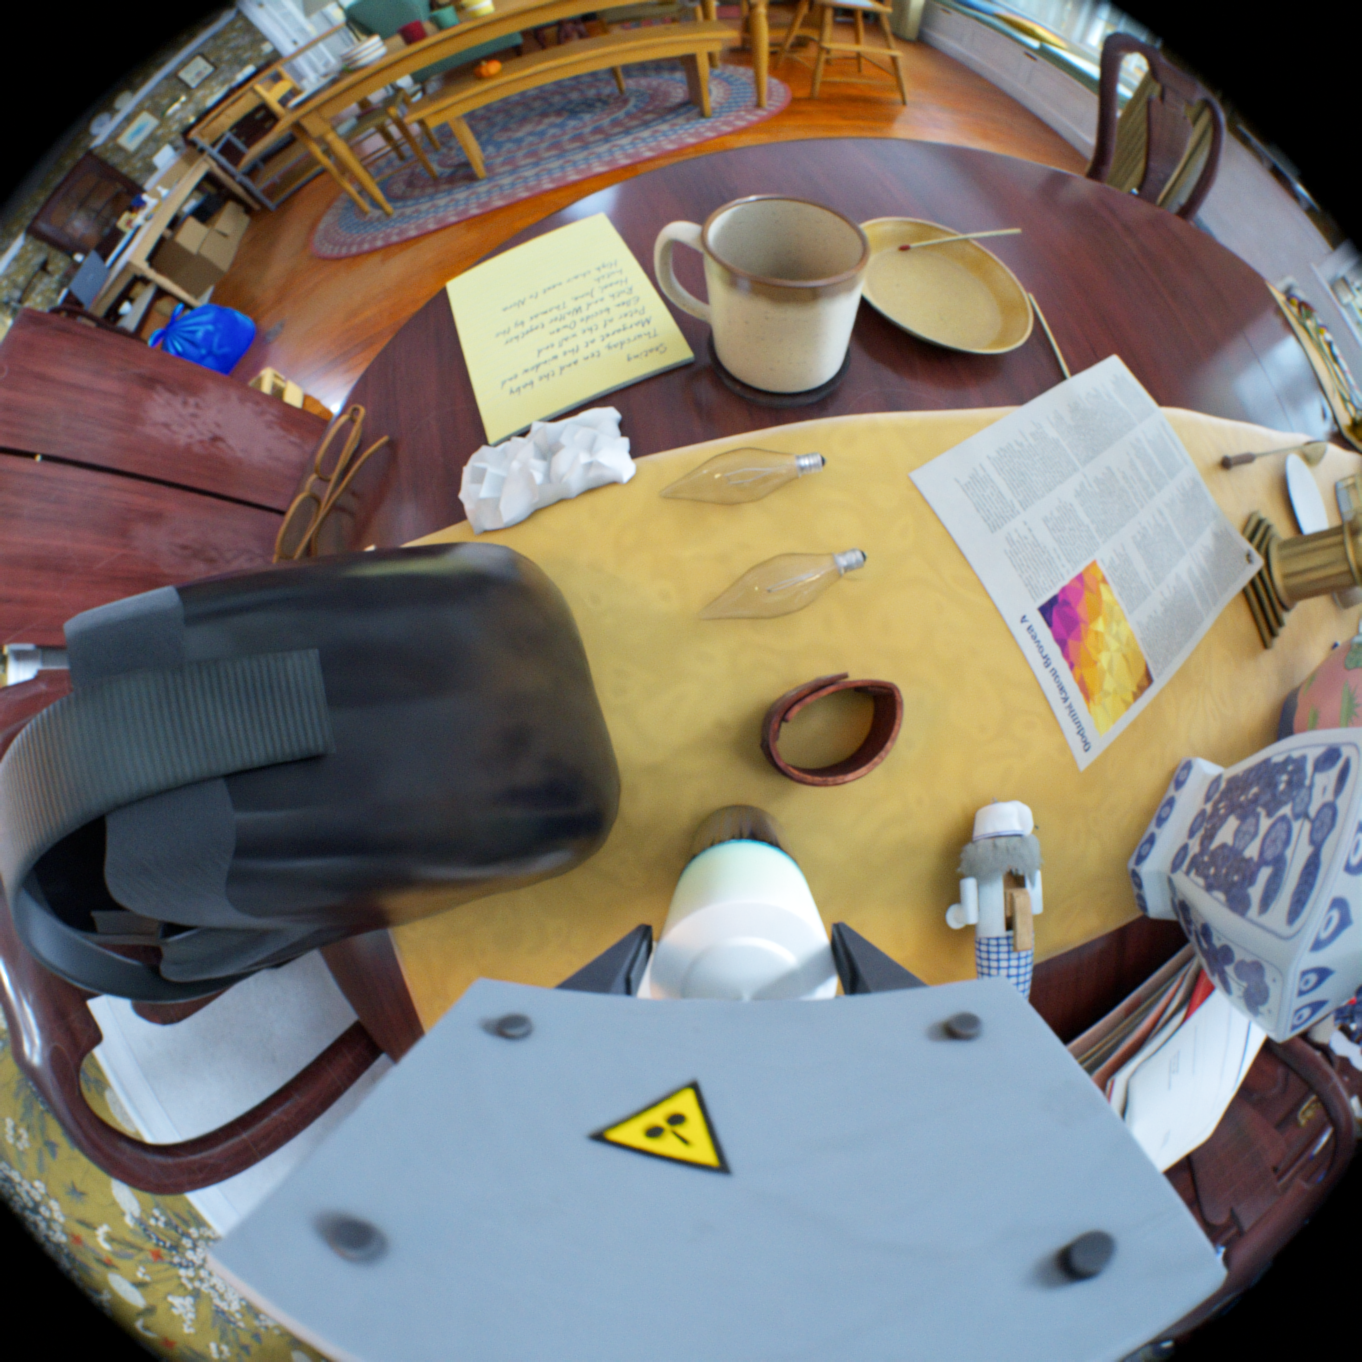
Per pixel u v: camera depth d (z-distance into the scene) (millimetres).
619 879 286
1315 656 193
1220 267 178
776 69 985
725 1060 63
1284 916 87
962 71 824
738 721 277
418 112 727
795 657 273
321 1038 784
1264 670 212
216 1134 170
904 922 261
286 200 1390
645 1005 79
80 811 53
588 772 224
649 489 283
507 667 194
